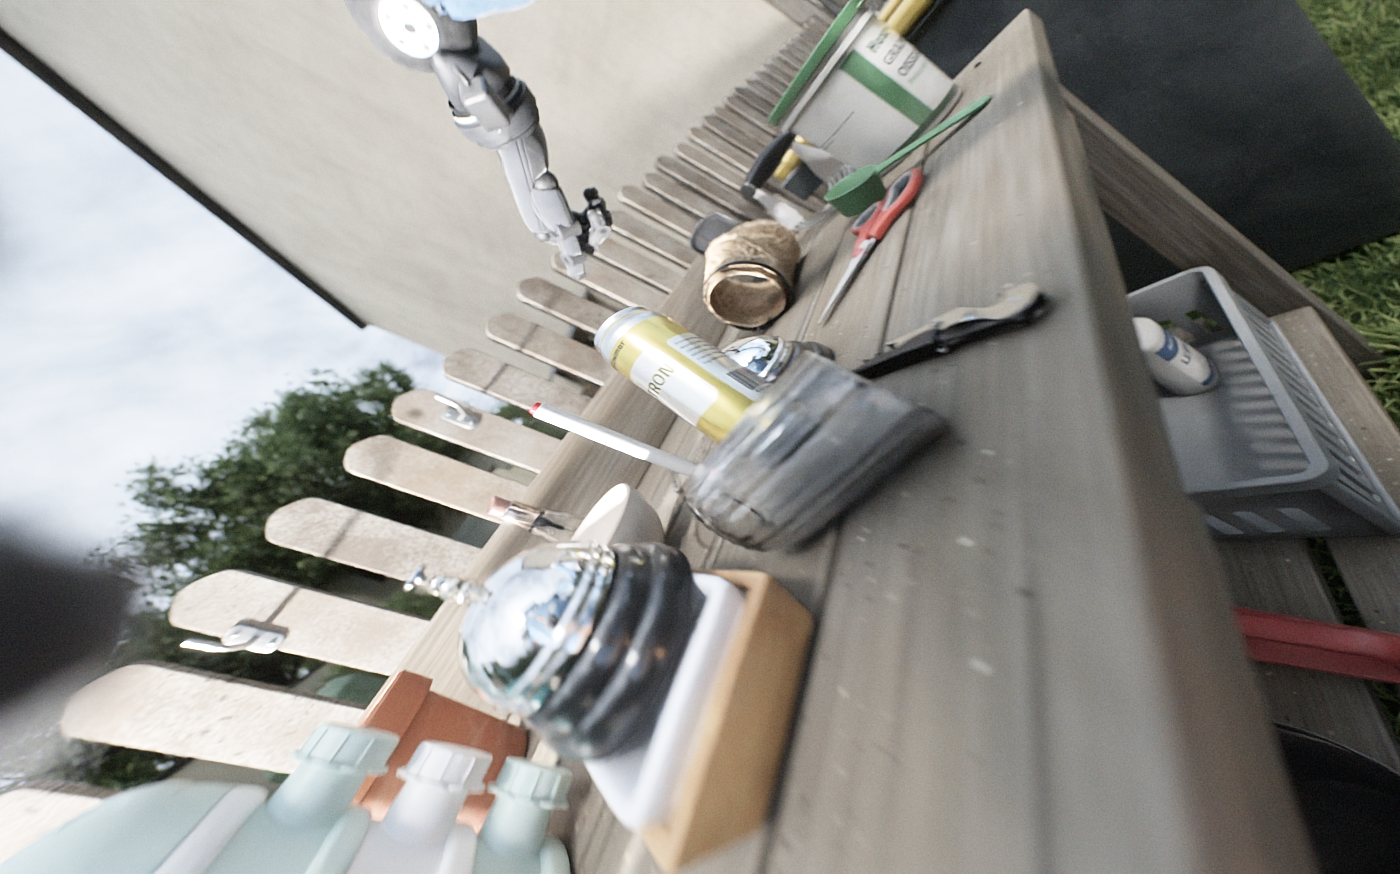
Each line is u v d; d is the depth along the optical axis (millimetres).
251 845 160
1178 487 185
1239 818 77
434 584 160
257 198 6179
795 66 1650
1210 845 71
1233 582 469
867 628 146
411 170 4939
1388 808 328
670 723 126
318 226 6384
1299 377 505
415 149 4660
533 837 201
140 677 406
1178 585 100
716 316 526
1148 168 479
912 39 612
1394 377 617
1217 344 618
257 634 447
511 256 5811
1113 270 279
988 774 97
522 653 137
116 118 5488
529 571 156
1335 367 506
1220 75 575
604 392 604
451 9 253
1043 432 137
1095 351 140
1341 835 336
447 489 575
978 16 577
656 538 301
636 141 3916
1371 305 683
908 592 141
